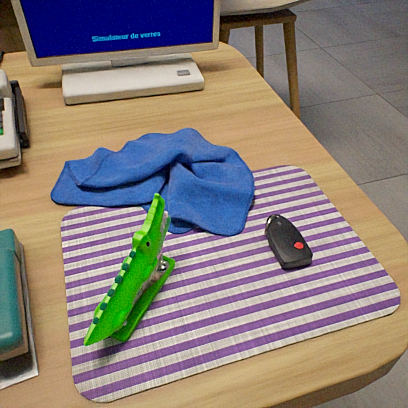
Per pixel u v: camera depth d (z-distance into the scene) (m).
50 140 0.547
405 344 0.345
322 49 2.507
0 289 0.325
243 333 0.347
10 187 0.479
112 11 0.590
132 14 0.600
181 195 0.444
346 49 2.509
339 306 0.368
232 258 0.404
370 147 1.790
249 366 0.329
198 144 0.509
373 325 0.357
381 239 0.429
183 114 0.600
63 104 0.613
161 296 0.372
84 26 0.595
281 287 0.381
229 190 0.442
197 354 0.333
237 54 0.746
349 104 2.048
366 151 1.769
